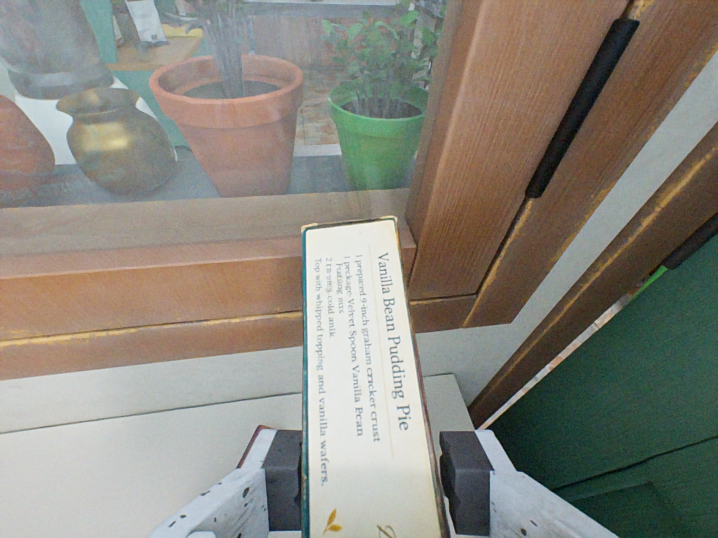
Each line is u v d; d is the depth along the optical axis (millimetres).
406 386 82
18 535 242
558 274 232
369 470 76
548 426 352
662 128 153
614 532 285
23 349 194
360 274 97
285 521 81
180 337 208
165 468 272
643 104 133
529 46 110
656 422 235
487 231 176
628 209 191
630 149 149
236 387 294
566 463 326
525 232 181
